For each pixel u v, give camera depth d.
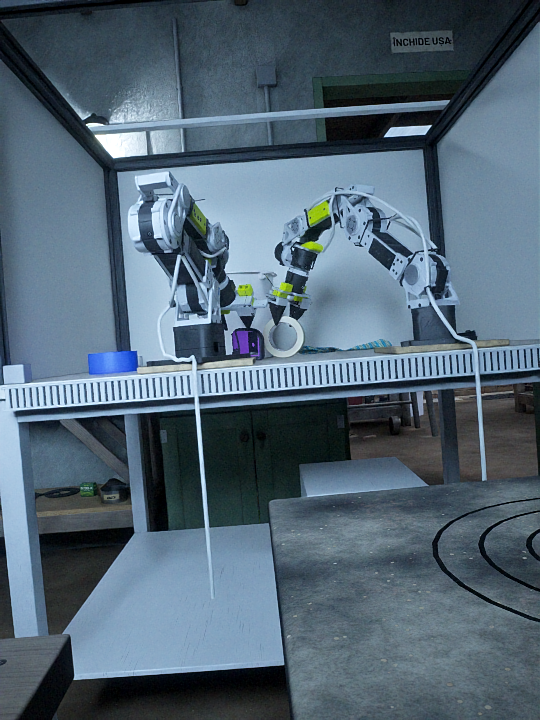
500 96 1.452
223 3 2.579
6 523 1.055
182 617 1.324
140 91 2.569
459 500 0.397
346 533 0.348
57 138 1.543
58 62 2.553
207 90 2.581
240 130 2.590
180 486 2.200
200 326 1.111
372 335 2.048
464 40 2.625
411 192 2.041
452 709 0.175
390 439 4.759
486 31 2.629
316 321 2.046
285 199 2.038
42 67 2.550
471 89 1.555
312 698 0.187
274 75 2.548
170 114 2.576
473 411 6.020
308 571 0.294
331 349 1.813
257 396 1.055
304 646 0.220
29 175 1.333
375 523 0.363
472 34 2.626
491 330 1.645
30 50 2.547
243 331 1.435
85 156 1.792
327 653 0.214
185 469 2.208
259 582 1.493
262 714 1.301
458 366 1.019
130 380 1.013
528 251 1.374
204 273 1.106
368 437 4.882
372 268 2.044
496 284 1.583
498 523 0.342
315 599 0.261
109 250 1.998
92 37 2.557
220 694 1.392
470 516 0.361
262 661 1.111
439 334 1.123
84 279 1.695
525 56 1.299
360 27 2.605
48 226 1.433
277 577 0.295
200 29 2.576
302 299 1.591
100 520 2.135
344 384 1.014
